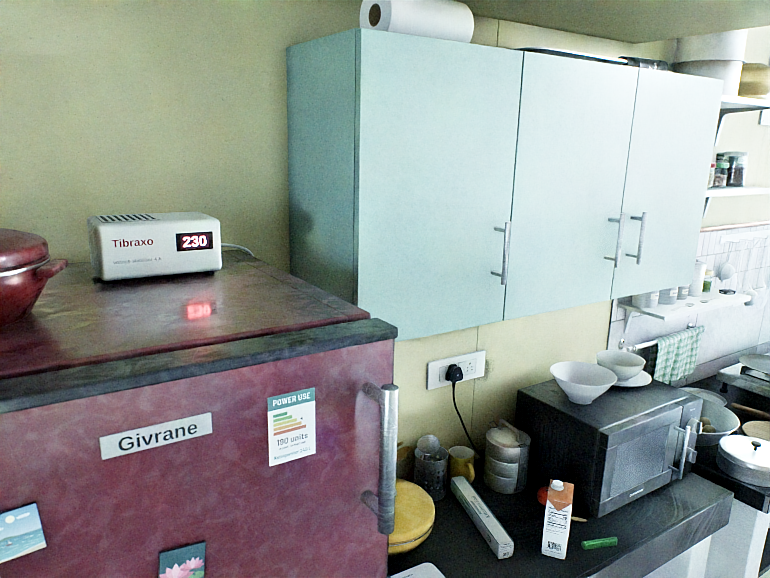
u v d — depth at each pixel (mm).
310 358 687
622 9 1414
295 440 701
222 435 647
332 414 723
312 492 733
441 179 1185
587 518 1629
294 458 706
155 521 627
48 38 1038
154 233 924
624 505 1692
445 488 1712
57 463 559
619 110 1436
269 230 1347
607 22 1568
